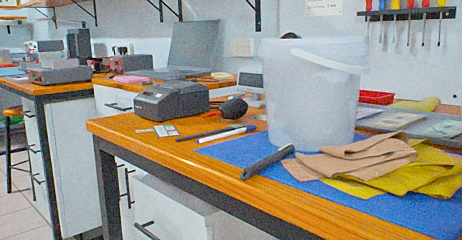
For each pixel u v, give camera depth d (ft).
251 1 5.060
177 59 6.031
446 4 3.270
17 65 9.450
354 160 1.834
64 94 5.410
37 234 6.447
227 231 2.734
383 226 1.393
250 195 1.789
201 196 2.174
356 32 3.935
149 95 3.177
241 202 1.911
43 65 5.928
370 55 3.861
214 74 5.227
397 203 1.553
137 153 2.614
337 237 1.448
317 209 1.539
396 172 1.725
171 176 2.392
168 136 2.667
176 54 6.064
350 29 3.980
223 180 1.927
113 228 3.415
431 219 1.419
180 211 2.794
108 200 3.347
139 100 3.209
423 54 3.476
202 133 2.632
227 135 2.607
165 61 6.881
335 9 4.067
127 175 4.896
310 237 1.604
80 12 9.436
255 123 2.954
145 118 3.245
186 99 3.187
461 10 3.193
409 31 3.449
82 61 8.395
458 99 3.319
